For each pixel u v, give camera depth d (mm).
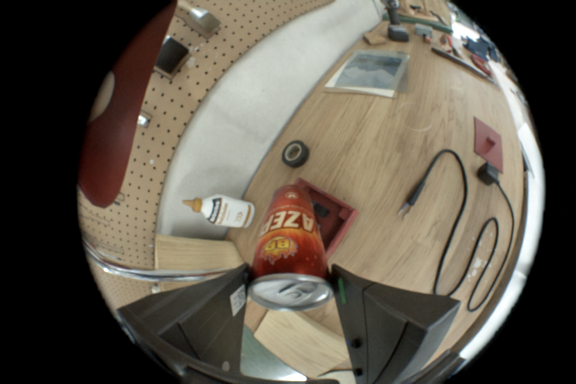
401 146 222
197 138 231
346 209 211
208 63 149
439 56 191
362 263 206
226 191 348
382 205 217
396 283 170
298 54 288
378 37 288
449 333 69
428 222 173
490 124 113
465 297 89
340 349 147
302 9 168
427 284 143
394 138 232
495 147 106
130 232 126
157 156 159
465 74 143
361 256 210
